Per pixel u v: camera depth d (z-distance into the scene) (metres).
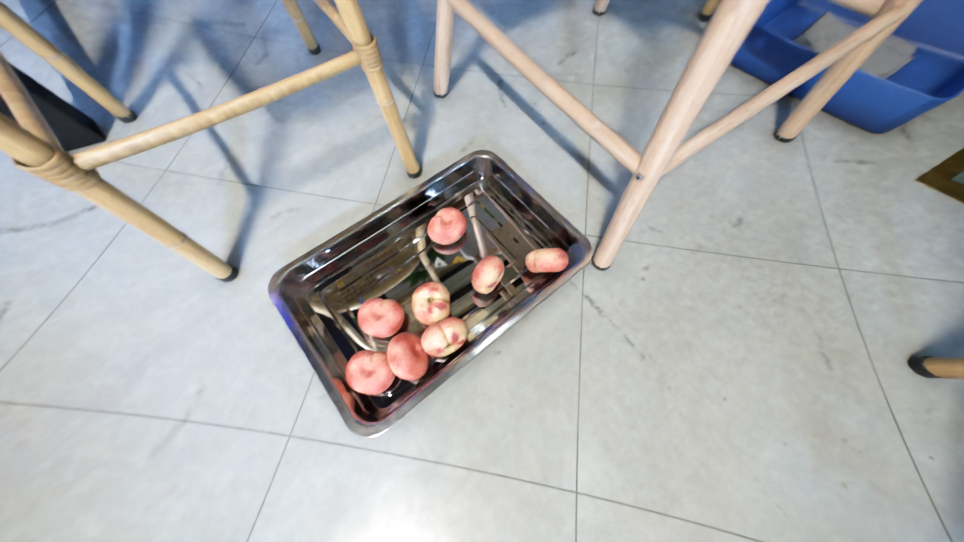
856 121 0.647
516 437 0.442
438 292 0.480
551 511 0.411
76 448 0.445
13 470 0.439
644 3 0.818
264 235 0.567
